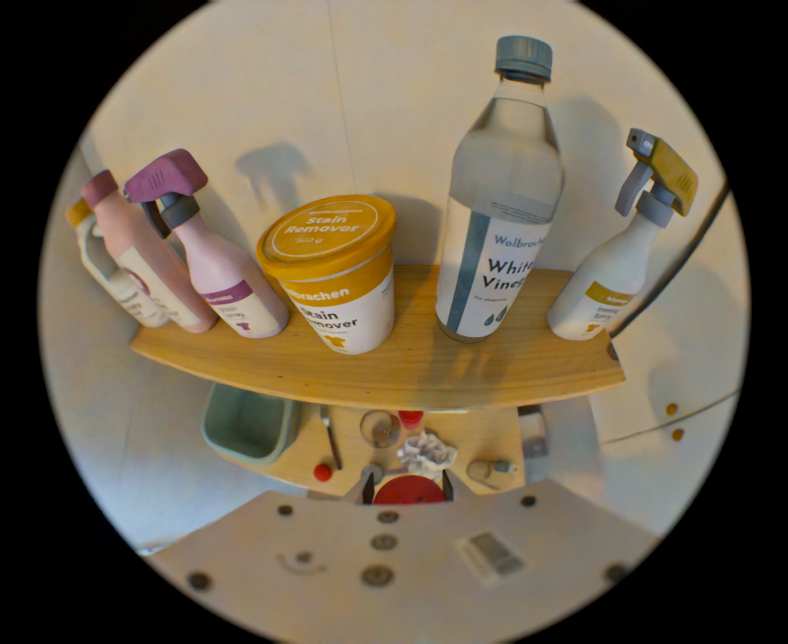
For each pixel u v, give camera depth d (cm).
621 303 13.5
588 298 15.0
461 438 47.1
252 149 16.7
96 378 14.2
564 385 16.9
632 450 23.9
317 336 23.0
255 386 19.2
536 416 80.4
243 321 19.8
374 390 18.8
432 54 9.8
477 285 14.2
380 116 15.1
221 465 45.8
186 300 19.6
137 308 20.3
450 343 21.4
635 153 6.2
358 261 11.6
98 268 12.2
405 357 20.8
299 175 20.0
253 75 10.0
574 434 60.4
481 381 18.5
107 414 14.8
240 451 36.1
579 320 17.0
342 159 18.7
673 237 16.3
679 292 18.4
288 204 22.9
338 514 5.4
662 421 18.2
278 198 22.2
